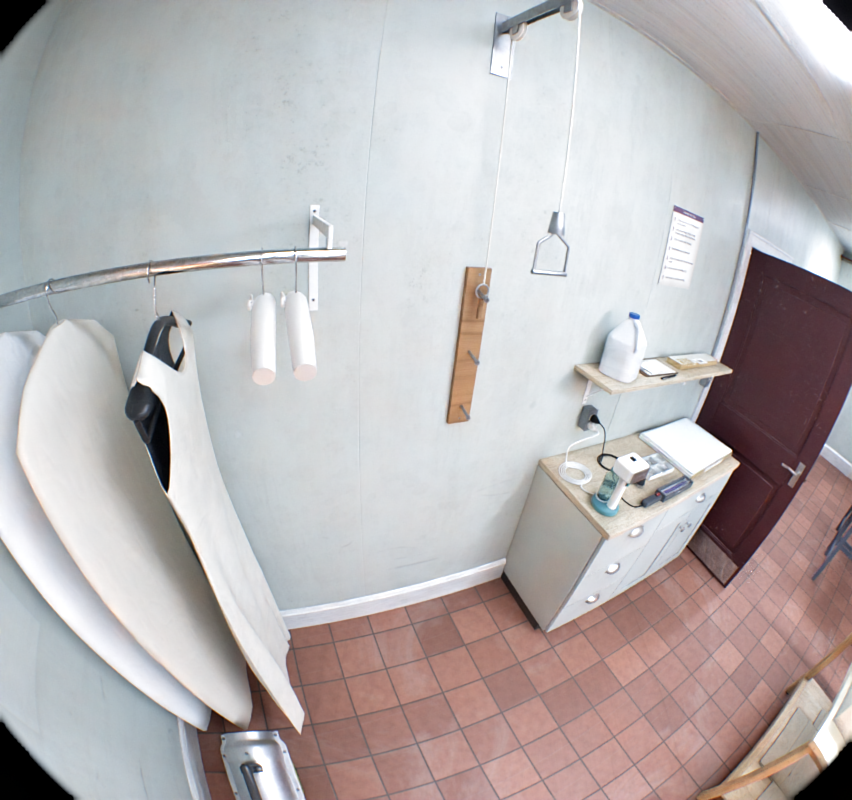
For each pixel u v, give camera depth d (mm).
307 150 787
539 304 1267
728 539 1918
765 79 724
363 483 1347
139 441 802
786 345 1538
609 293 1368
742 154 1307
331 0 588
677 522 1654
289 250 614
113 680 639
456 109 858
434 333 1170
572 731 1211
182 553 932
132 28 409
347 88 739
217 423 1027
